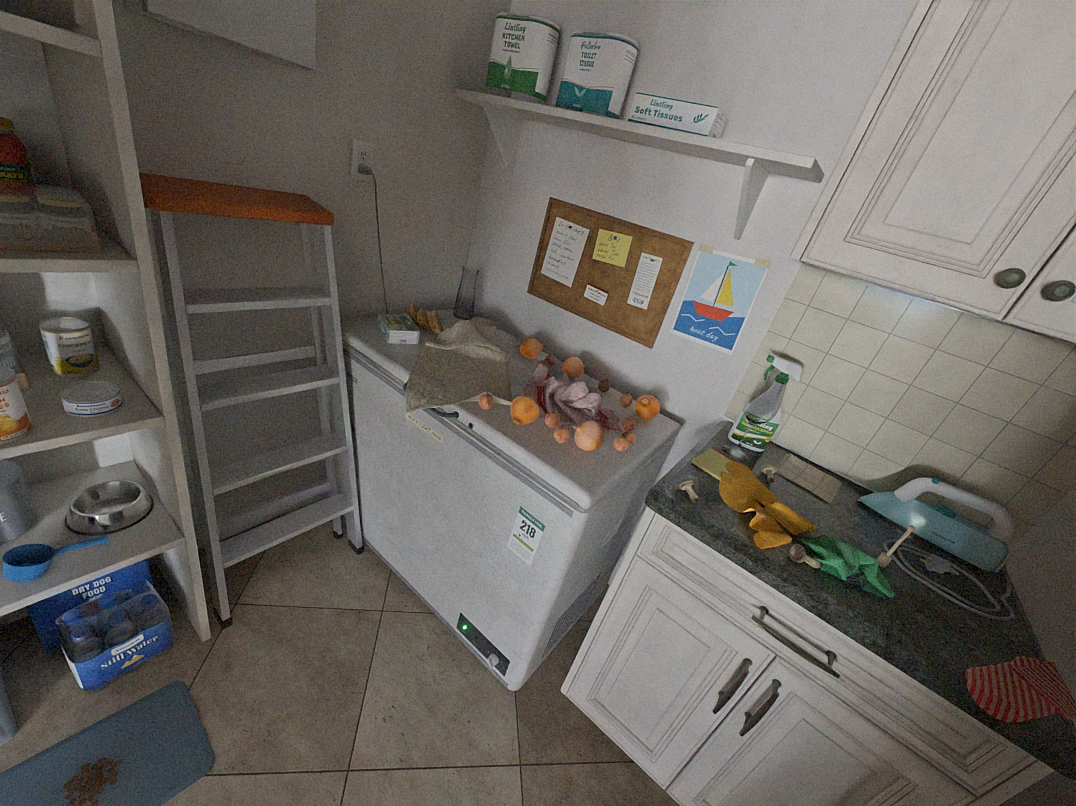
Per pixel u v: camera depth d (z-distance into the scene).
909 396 1.118
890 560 0.911
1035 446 1.004
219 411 1.392
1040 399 0.982
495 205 1.761
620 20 1.322
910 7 0.966
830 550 0.891
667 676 1.077
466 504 1.254
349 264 1.502
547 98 1.521
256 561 1.560
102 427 0.859
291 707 1.210
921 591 0.878
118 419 0.888
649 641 1.084
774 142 1.167
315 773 1.103
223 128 1.081
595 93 1.246
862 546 0.966
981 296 0.763
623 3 1.306
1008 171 0.709
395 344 1.416
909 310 1.078
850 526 1.027
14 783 0.962
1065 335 0.713
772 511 0.987
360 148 1.337
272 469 1.308
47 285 0.973
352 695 1.272
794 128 1.135
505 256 1.791
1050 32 0.653
